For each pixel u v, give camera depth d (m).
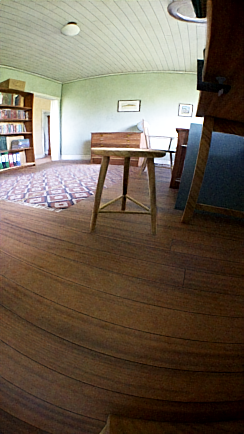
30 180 1.857
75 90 2.985
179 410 0.109
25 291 0.453
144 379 0.214
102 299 0.461
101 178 0.682
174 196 1.442
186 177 1.010
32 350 0.264
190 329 0.354
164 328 0.364
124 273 0.576
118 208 1.128
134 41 1.149
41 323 0.352
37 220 0.917
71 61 1.781
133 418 0.096
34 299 0.430
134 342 0.323
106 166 0.659
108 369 0.242
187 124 2.821
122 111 3.042
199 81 0.217
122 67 2.166
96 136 2.937
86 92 2.964
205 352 0.274
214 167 0.911
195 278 0.551
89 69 2.232
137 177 2.121
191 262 0.637
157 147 3.318
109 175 2.153
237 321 0.355
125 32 0.902
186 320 0.385
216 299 0.451
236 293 0.465
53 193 1.380
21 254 0.627
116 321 0.387
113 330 0.358
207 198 1.035
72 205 1.148
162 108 2.776
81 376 0.215
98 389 0.182
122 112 3.074
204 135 0.658
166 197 1.401
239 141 0.764
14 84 1.695
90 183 1.722
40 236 0.766
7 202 1.171
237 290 0.478
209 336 0.323
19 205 1.120
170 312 0.417
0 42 0.638
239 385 0.144
